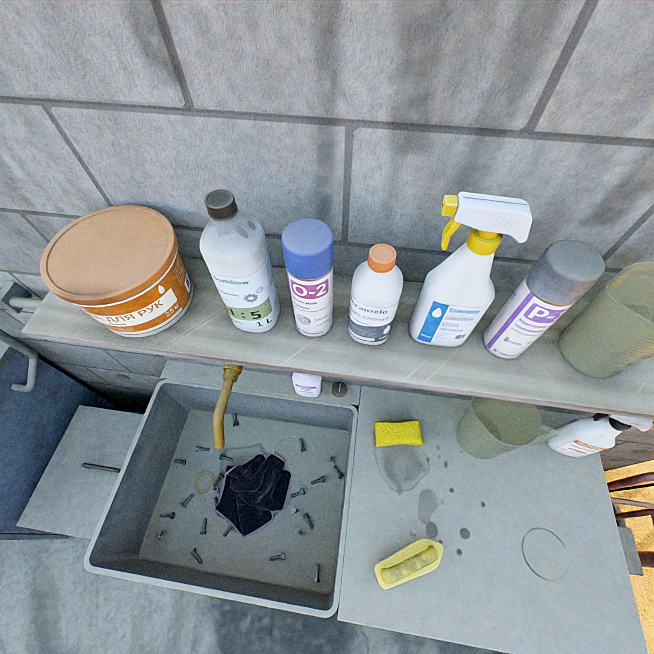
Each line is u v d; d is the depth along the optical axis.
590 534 0.821
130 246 0.516
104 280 0.483
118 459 1.322
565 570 0.786
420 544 0.785
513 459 0.909
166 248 0.511
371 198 0.500
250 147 0.459
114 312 0.505
